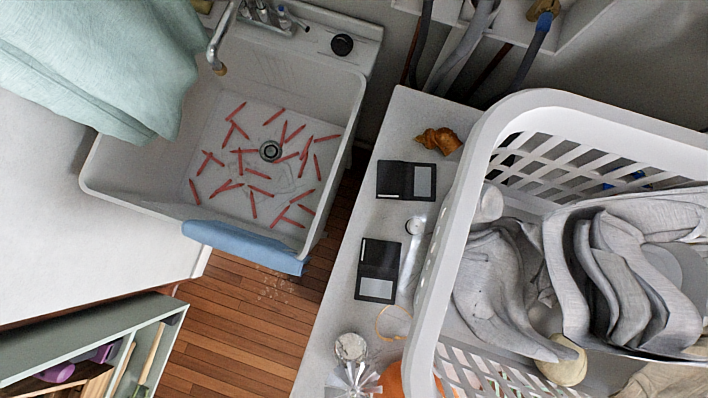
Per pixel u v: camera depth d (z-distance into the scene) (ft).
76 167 2.316
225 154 3.343
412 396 0.866
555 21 1.610
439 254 0.929
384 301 1.704
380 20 2.172
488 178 1.773
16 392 2.299
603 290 1.129
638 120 0.968
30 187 2.047
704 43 1.563
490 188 1.459
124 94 1.712
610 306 1.104
